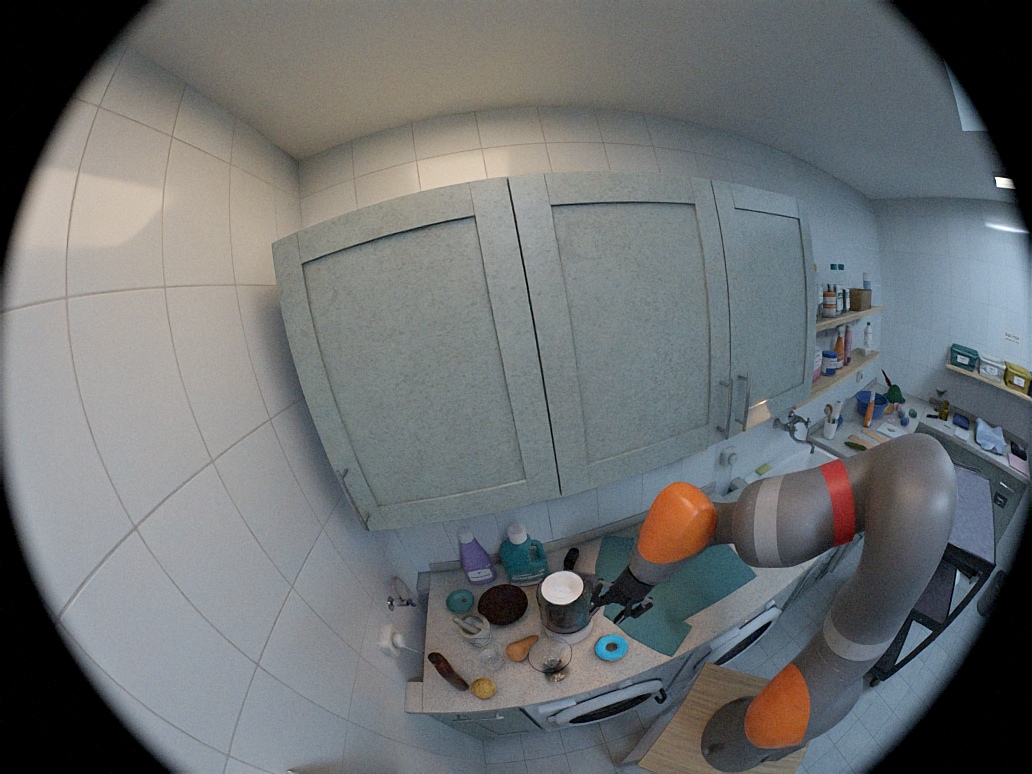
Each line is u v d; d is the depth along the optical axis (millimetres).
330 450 564
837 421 1130
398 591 841
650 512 464
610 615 763
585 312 581
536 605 866
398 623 737
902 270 936
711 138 803
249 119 346
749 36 246
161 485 193
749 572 719
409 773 271
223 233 372
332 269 487
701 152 816
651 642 622
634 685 630
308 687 266
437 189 475
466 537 927
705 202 547
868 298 933
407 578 955
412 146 704
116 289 133
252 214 463
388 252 498
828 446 1115
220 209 349
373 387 555
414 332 543
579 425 631
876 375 1417
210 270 346
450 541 1053
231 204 381
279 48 201
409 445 595
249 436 427
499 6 283
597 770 507
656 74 518
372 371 547
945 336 607
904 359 1080
